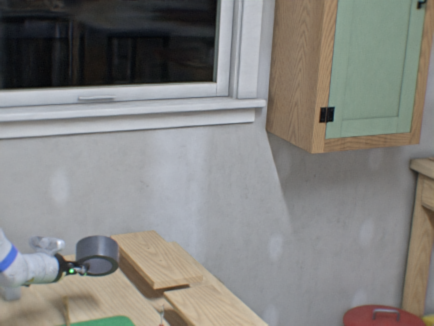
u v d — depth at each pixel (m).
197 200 2.972
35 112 2.580
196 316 2.171
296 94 2.815
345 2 2.662
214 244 3.054
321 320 3.379
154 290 2.459
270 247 3.169
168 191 2.911
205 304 2.238
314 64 2.706
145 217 2.899
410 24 2.798
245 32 2.858
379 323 3.194
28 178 2.675
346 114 2.788
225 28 2.878
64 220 2.769
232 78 2.920
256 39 2.884
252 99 2.931
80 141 2.719
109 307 2.341
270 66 2.952
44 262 2.032
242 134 2.981
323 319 3.382
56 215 2.751
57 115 2.608
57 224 2.762
